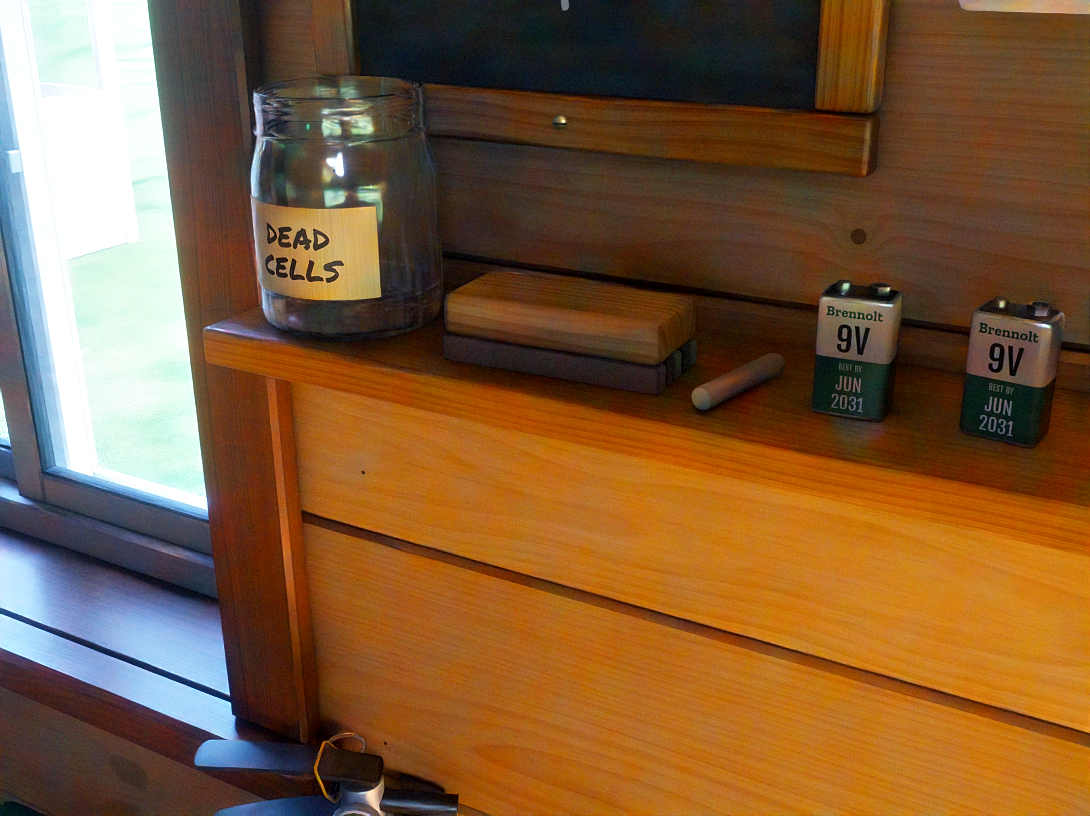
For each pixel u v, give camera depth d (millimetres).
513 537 652
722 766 631
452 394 505
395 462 677
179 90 644
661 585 614
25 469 1021
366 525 704
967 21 462
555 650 662
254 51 625
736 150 507
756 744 616
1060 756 537
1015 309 429
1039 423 429
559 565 643
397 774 759
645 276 564
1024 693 536
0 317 972
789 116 492
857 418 457
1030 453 428
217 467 723
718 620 604
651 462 594
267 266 543
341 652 749
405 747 747
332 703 768
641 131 526
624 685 646
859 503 430
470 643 692
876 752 583
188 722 791
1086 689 521
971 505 410
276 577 728
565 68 541
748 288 540
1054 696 530
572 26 533
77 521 987
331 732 777
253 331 559
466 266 613
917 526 536
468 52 562
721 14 499
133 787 911
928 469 417
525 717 689
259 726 786
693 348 508
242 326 566
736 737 621
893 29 476
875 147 487
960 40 465
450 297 510
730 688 613
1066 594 513
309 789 748
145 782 901
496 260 603
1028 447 432
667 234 551
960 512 412
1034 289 480
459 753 725
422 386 511
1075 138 456
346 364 528
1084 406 467
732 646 604
